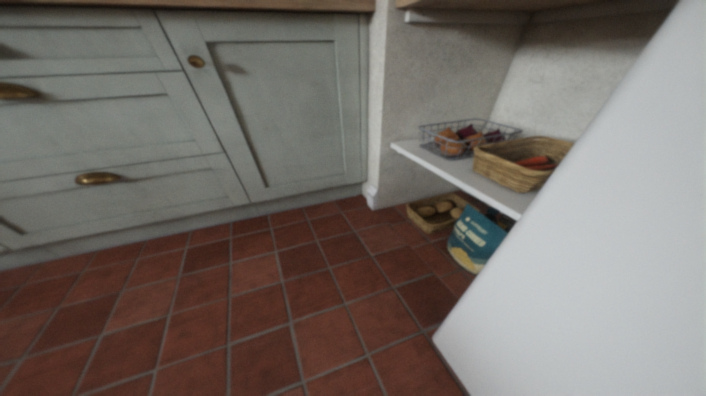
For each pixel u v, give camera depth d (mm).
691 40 116
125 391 517
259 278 770
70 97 545
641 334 173
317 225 1000
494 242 640
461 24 653
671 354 161
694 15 113
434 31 640
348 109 805
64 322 656
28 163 600
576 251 196
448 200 1086
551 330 242
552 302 231
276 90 694
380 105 745
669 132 131
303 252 865
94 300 713
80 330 635
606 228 172
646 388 181
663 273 152
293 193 970
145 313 673
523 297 262
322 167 941
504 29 707
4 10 436
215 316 660
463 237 721
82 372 551
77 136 604
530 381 294
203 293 725
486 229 665
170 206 825
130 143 655
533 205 219
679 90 123
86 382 532
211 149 735
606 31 576
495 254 282
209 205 869
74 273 806
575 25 623
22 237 716
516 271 259
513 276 265
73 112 570
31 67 494
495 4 553
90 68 525
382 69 669
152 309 683
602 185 166
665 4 477
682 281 145
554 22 661
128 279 779
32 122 556
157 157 697
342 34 650
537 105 768
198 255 864
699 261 136
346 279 758
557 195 195
